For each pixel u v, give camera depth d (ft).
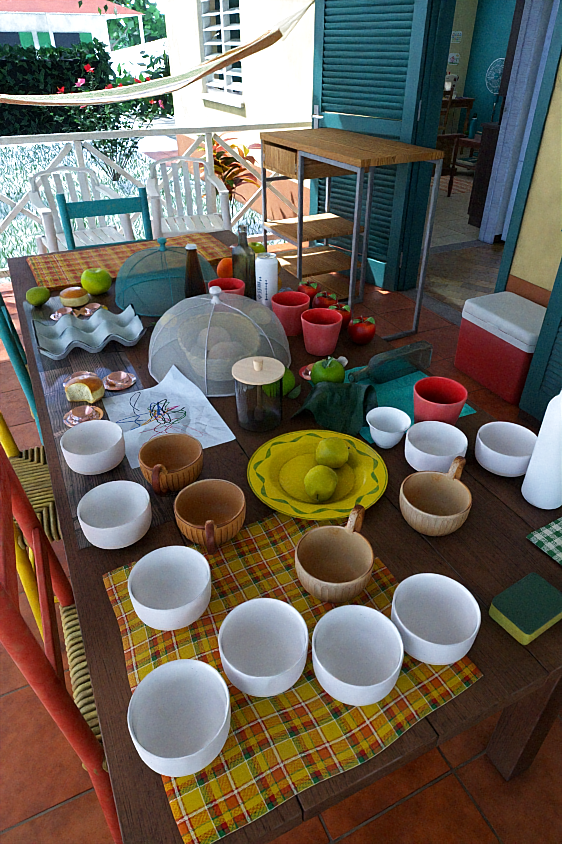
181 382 4.158
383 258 12.377
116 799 1.953
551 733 4.522
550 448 2.947
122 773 2.023
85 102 10.508
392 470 3.460
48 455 3.575
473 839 3.918
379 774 2.062
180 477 3.155
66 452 3.252
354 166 8.436
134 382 4.320
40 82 33.057
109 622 2.548
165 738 2.099
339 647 2.406
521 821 4.010
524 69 13.227
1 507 2.638
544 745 4.444
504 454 3.552
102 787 3.065
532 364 7.807
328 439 3.375
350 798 4.129
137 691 2.057
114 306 5.587
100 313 5.046
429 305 11.880
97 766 2.939
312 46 13.253
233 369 3.649
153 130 12.132
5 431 4.966
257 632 2.451
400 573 2.788
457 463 3.062
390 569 2.809
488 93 27.670
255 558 2.863
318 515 3.028
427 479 3.146
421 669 2.358
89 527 2.749
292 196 16.019
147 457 3.353
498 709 2.290
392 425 3.715
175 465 3.446
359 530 2.844
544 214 8.624
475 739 4.482
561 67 7.796
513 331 8.209
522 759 4.068
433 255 14.675
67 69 33.501
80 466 3.274
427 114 10.588
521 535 3.006
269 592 2.686
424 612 2.556
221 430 3.805
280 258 11.852
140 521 2.824
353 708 2.219
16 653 2.275
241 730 2.147
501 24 26.056
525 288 9.287
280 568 2.809
